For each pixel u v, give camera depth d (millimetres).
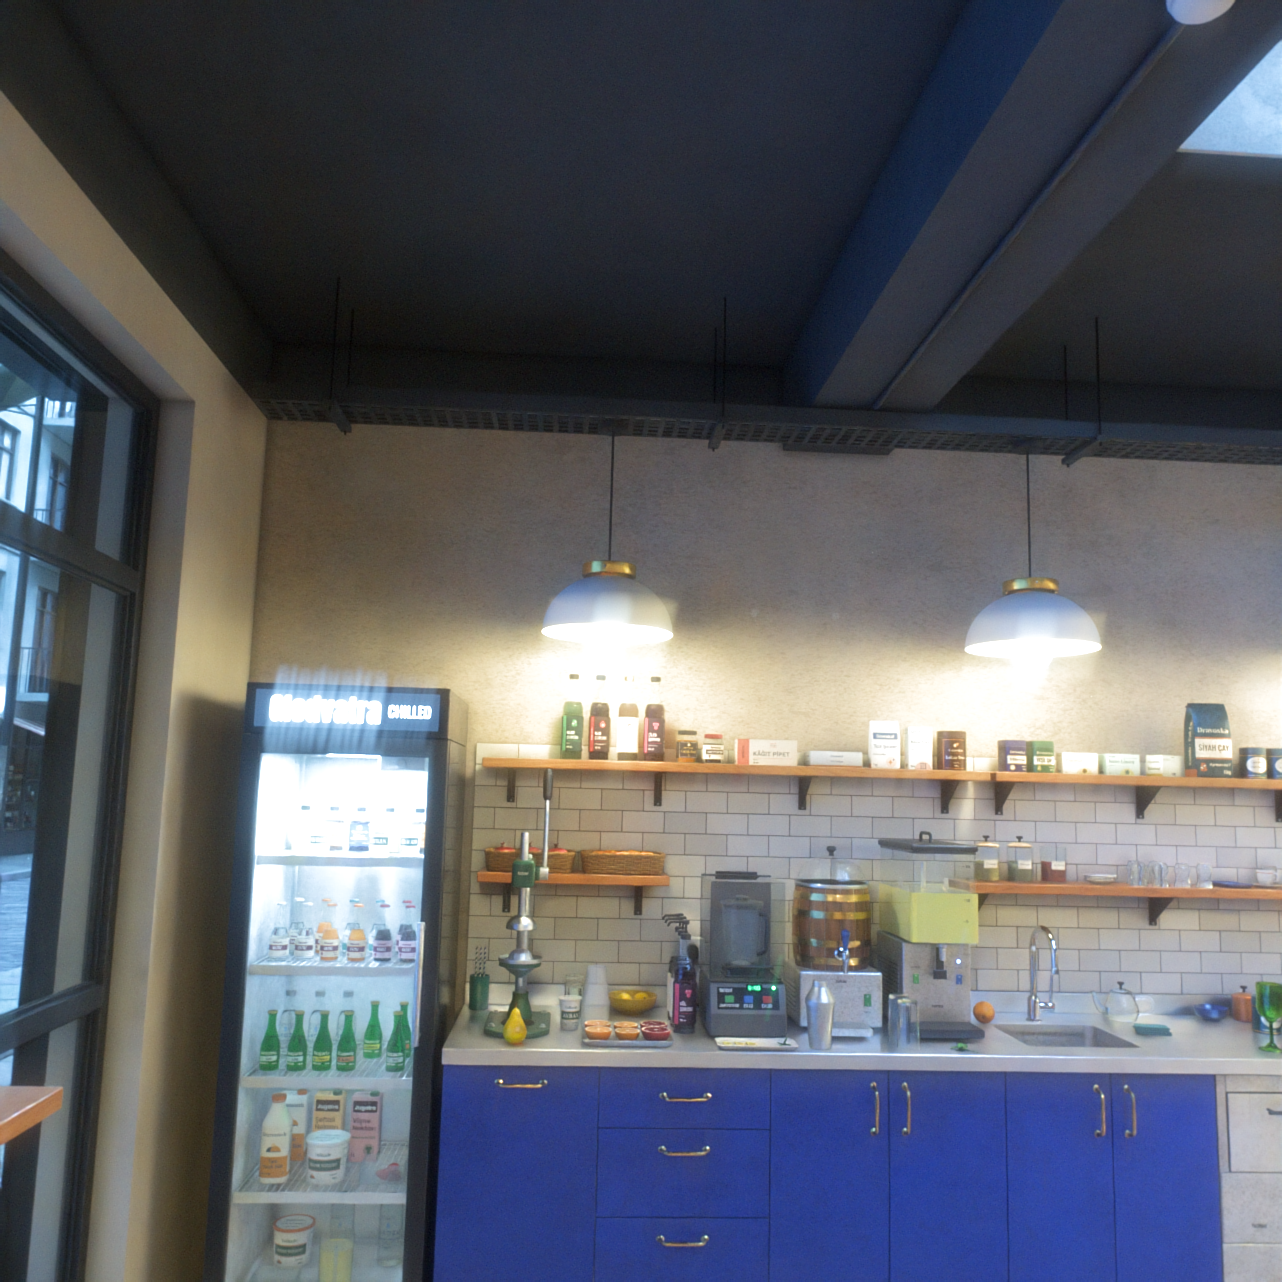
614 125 2632
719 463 4012
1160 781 3739
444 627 3873
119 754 3002
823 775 3672
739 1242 3077
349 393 3428
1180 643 4031
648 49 2360
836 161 2756
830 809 3865
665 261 3297
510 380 4005
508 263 3336
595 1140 3089
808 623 3956
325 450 3929
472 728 3834
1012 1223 3129
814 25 2273
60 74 2318
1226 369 3994
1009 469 4078
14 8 2126
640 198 2952
